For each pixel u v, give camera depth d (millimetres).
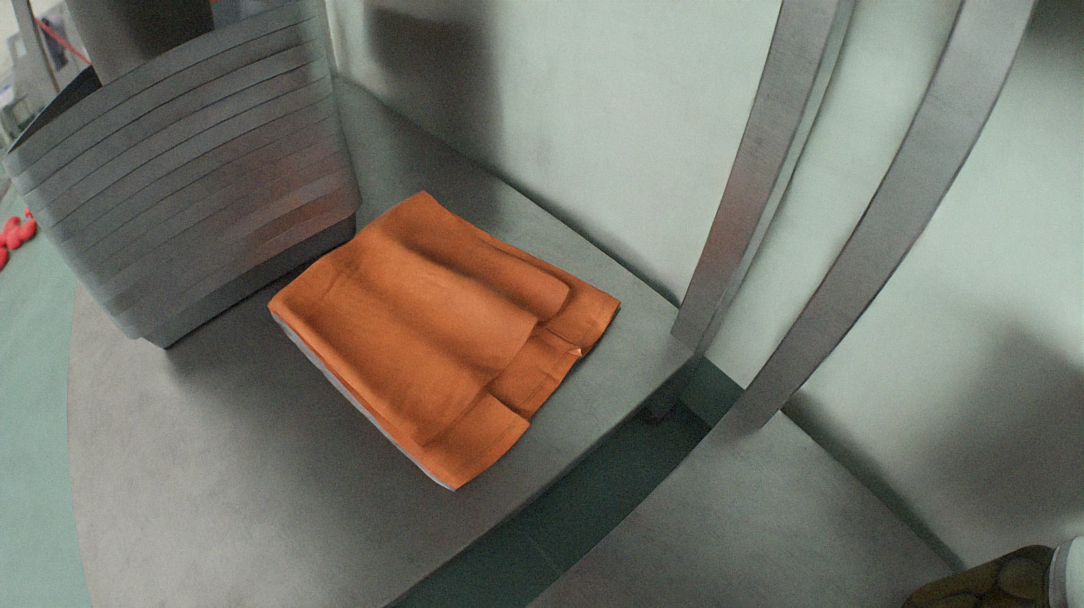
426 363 408
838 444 428
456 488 334
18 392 529
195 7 317
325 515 326
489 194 614
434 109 756
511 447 378
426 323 443
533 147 596
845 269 250
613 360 441
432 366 406
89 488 294
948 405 293
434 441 360
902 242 207
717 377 547
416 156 683
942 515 332
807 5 188
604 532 516
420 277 467
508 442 372
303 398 396
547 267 487
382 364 406
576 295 468
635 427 612
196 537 293
